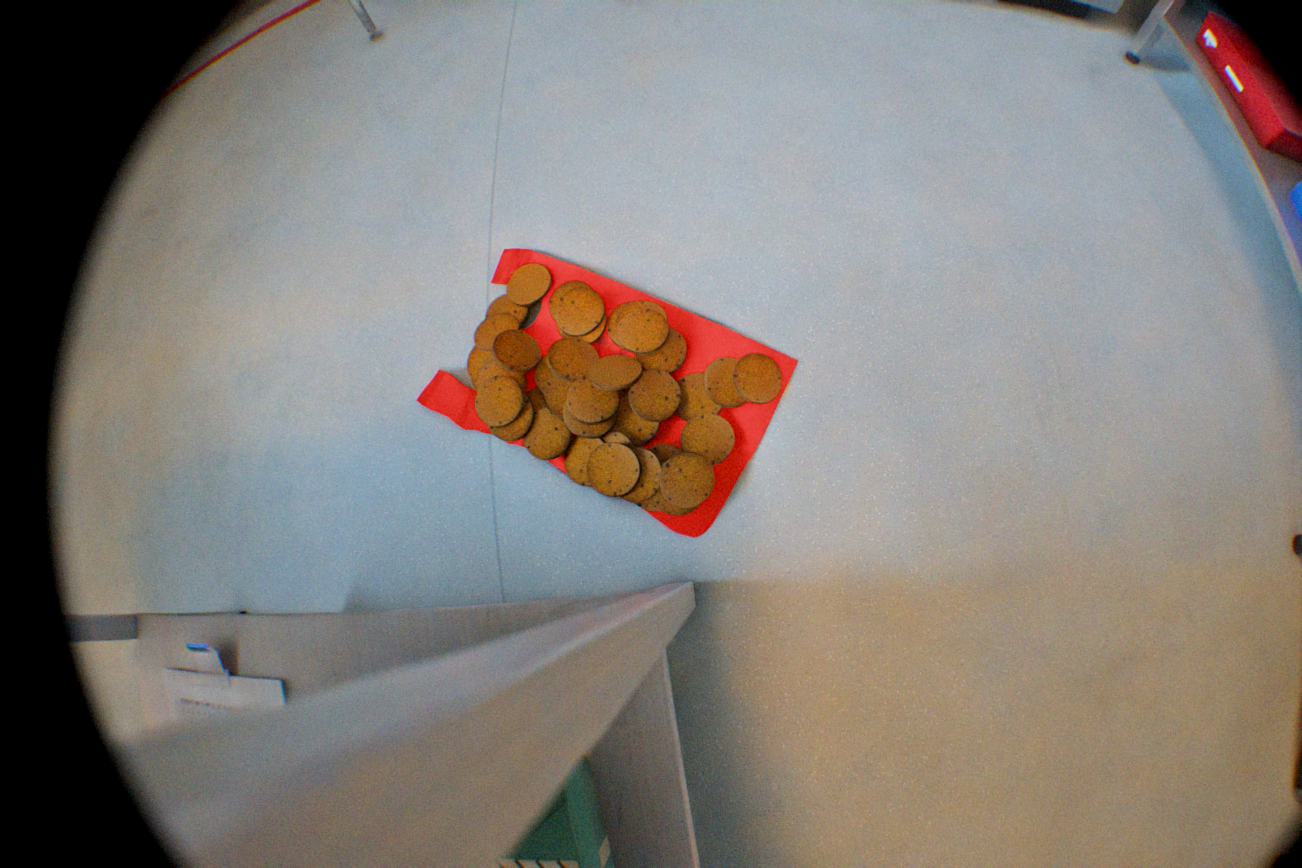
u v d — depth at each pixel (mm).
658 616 379
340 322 864
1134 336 857
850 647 789
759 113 915
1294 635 772
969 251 875
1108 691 772
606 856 459
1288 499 813
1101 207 895
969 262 872
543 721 131
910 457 827
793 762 766
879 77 932
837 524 813
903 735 769
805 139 906
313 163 922
